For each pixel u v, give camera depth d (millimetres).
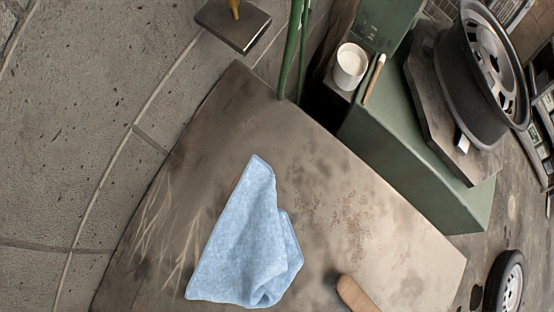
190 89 345
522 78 404
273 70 643
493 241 1080
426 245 308
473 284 1013
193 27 281
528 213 1095
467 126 504
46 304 158
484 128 458
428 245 308
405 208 327
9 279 86
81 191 208
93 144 206
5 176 85
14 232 100
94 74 173
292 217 327
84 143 191
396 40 626
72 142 173
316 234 319
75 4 117
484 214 555
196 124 367
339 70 655
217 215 327
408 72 625
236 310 289
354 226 322
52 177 155
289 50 251
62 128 154
